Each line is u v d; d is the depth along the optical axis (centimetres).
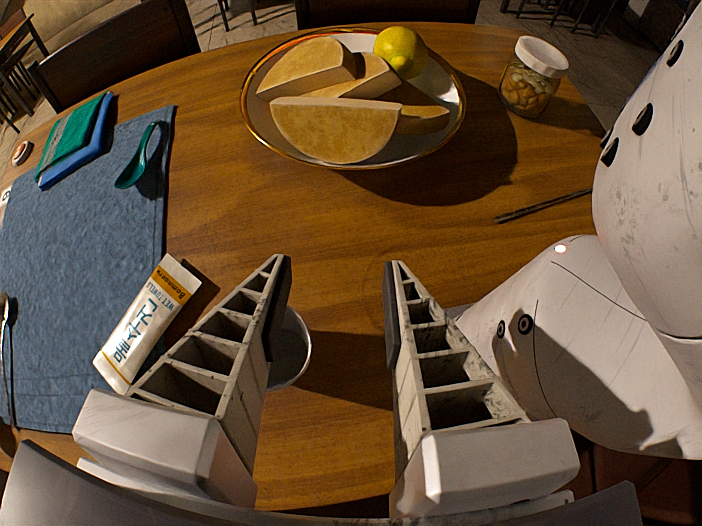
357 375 31.3
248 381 6.5
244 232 36.5
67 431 27.1
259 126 36.7
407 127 34.7
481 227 36.8
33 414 27.1
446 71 39.6
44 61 36.6
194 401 6.6
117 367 29.4
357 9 52.1
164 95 45.4
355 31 42.6
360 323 33.1
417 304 8.2
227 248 35.8
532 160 40.6
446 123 35.3
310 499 26.9
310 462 28.3
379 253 35.6
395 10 52.9
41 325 31.6
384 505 48.5
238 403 5.8
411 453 5.4
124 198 37.9
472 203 37.9
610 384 9.1
